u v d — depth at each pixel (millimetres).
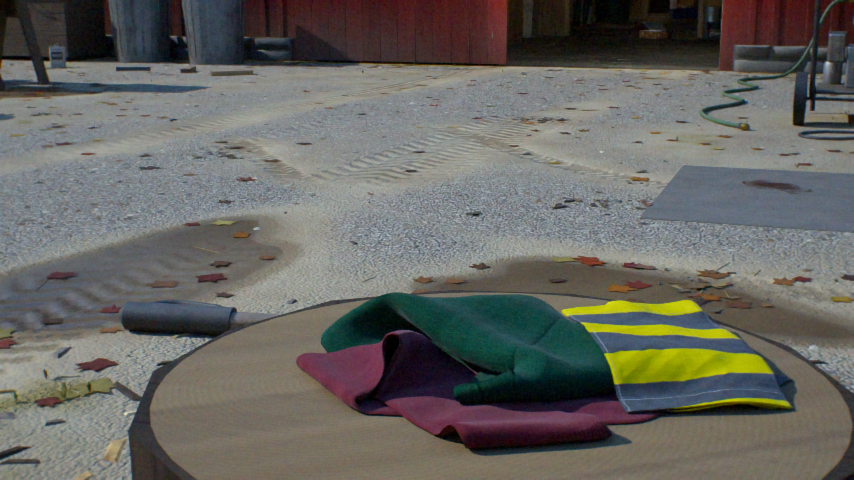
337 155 4483
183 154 4518
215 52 9088
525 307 812
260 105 6239
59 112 5936
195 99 6554
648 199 3583
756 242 3001
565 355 757
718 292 2527
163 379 777
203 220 3289
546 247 2951
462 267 2750
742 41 8317
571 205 3492
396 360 728
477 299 818
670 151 4564
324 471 632
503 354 744
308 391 754
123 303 2453
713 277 2644
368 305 816
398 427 693
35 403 1878
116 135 5066
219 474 628
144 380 1984
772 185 3799
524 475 626
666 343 765
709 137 4958
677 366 744
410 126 5348
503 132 5134
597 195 3651
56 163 4306
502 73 8245
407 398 722
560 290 2547
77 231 3151
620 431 686
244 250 2927
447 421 688
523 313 806
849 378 1986
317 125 5392
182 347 2161
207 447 664
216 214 3372
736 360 761
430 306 791
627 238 3051
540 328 793
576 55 10159
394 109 6036
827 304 2433
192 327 2216
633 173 4057
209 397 743
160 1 9297
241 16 9167
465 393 710
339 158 4409
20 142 4857
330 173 4072
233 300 2474
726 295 2504
